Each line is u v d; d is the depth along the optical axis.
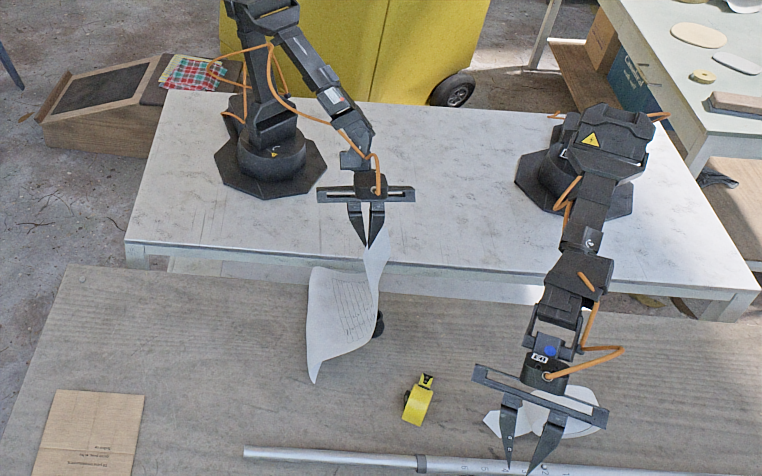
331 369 1.154
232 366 1.156
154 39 3.280
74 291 1.272
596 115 1.139
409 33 2.438
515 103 2.921
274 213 1.408
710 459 1.045
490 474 0.997
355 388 1.128
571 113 1.605
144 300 1.258
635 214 1.419
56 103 2.663
